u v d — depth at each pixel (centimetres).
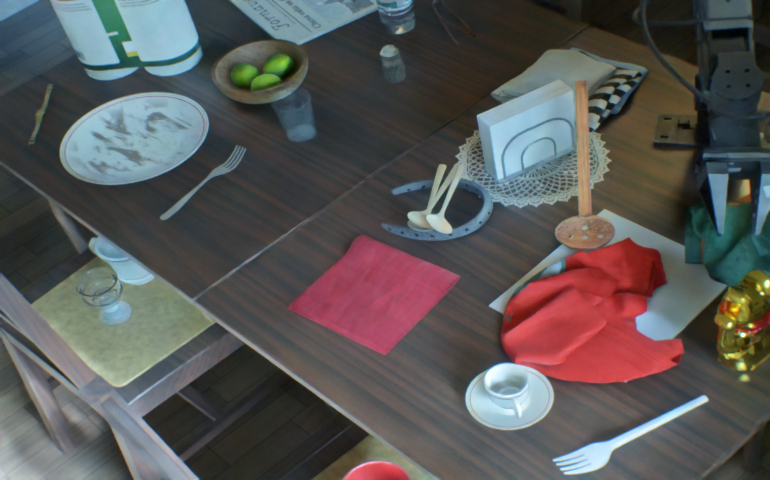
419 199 188.5
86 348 217.3
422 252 180.0
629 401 154.6
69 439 254.4
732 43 159.3
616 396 155.5
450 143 197.2
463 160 193.4
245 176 199.2
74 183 205.0
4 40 381.0
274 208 192.4
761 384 153.4
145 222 194.8
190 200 197.0
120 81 224.9
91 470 252.3
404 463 188.5
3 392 272.2
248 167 200.8
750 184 157.9
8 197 323.0
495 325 167.4
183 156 203.0
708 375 155.7
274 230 188.6
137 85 223.1
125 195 200.5
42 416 248.8
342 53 220.3
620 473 147.2
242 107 213.1
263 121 209.3
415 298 172.9
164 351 213.7
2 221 316.1
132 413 153.9
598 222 176.8
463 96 205.6
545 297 166.3
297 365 167.8
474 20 221.3
